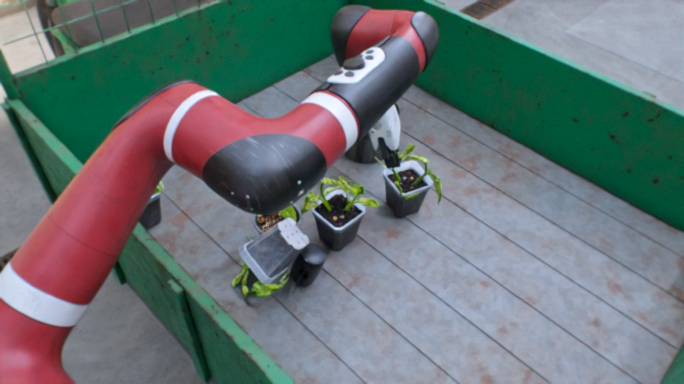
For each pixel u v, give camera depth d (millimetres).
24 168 2102
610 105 1210
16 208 1955
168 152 656
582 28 3070
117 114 1255
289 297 1075
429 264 1150
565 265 1162
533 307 1080
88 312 1666
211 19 1307
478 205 1278
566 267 1154
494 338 1027
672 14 3236
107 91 1204
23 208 1956
